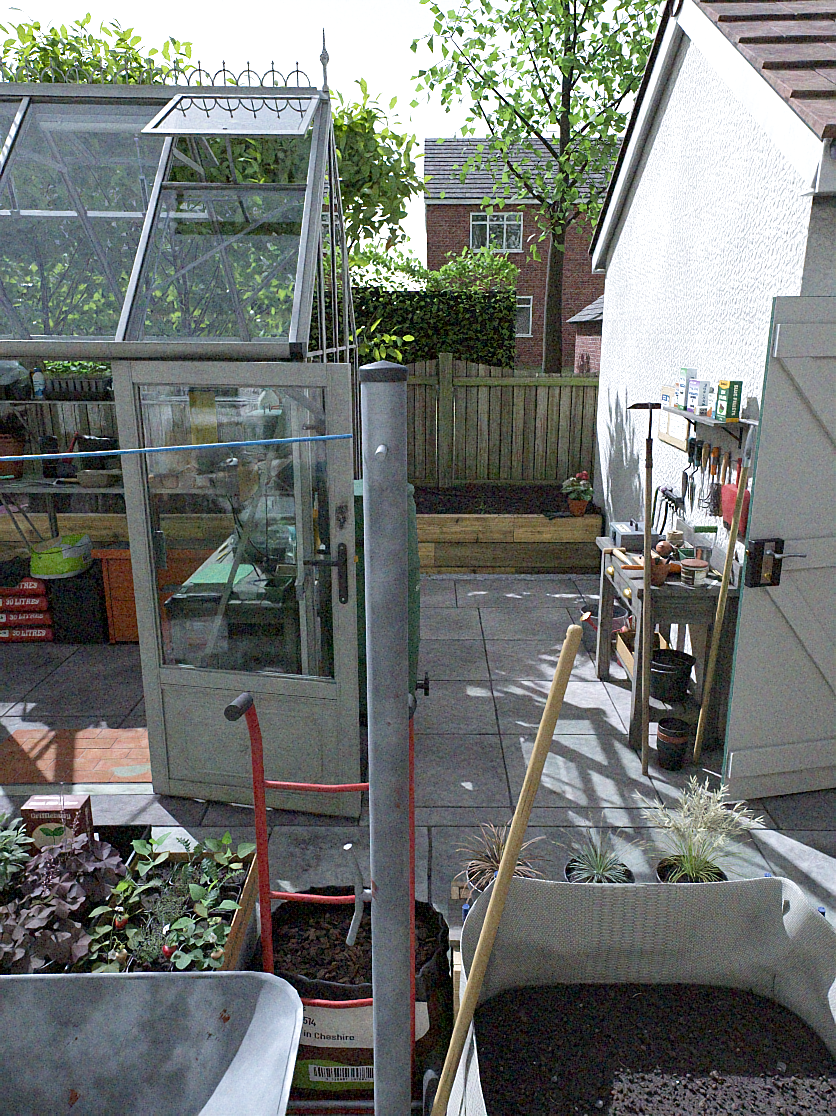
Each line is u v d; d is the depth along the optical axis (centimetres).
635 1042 167.4
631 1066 162.2
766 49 326.2
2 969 174.8
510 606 565.5
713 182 391.2
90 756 366.4
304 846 302.7
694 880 204.3
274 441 76.1
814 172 274.6
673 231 454.2
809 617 313.2
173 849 301.8
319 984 197.0
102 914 192.1
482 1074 160.3
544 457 698.2
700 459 403.3
